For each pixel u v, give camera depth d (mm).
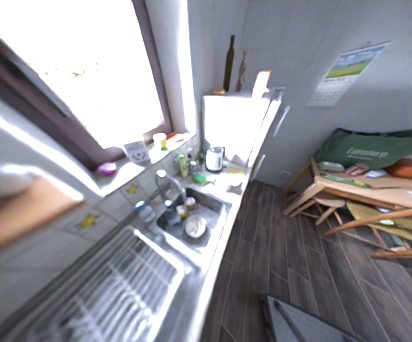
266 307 946
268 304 940
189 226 804
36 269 452
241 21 1130
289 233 1481
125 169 667
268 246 1370
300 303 1088
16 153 334
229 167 1081
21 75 397
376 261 1346
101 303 463
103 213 550
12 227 242
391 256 1273
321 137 1367
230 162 1155
